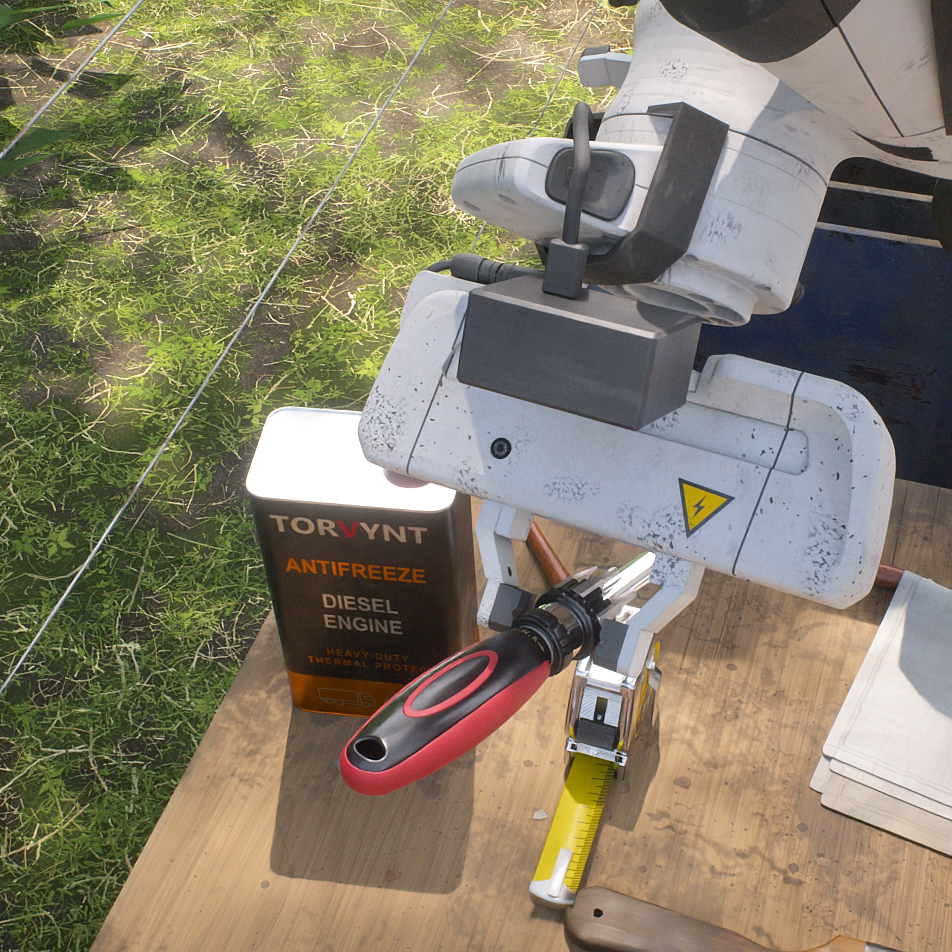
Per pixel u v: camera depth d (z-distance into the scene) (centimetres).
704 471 55.4
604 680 84.5
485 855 86.0
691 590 56.8
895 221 166.8
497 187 54.0
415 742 51.2
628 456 56.5
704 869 85.0
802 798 87.7
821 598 53.5
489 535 58.7
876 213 166.8
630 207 54.1
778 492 54.4
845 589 53.2
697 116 53.9
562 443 57.5
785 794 87.9
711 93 55.1
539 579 99.2
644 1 58.1
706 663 94.2
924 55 46.9
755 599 97.4
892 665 93.1
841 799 87.3
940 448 177.7
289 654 89.0
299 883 85.4
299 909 84.3
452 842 86.7
